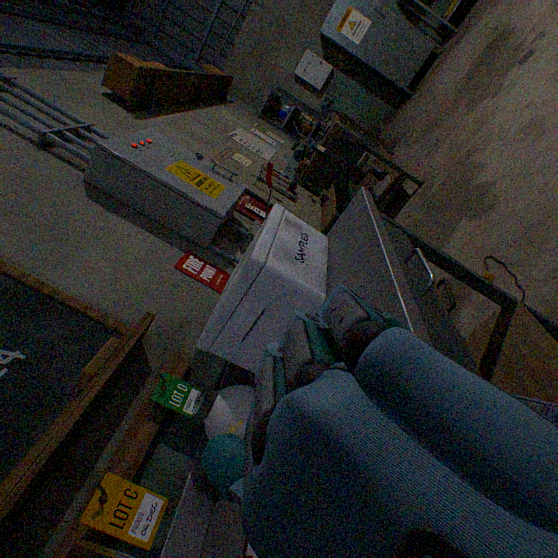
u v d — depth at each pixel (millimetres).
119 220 1396
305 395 94
